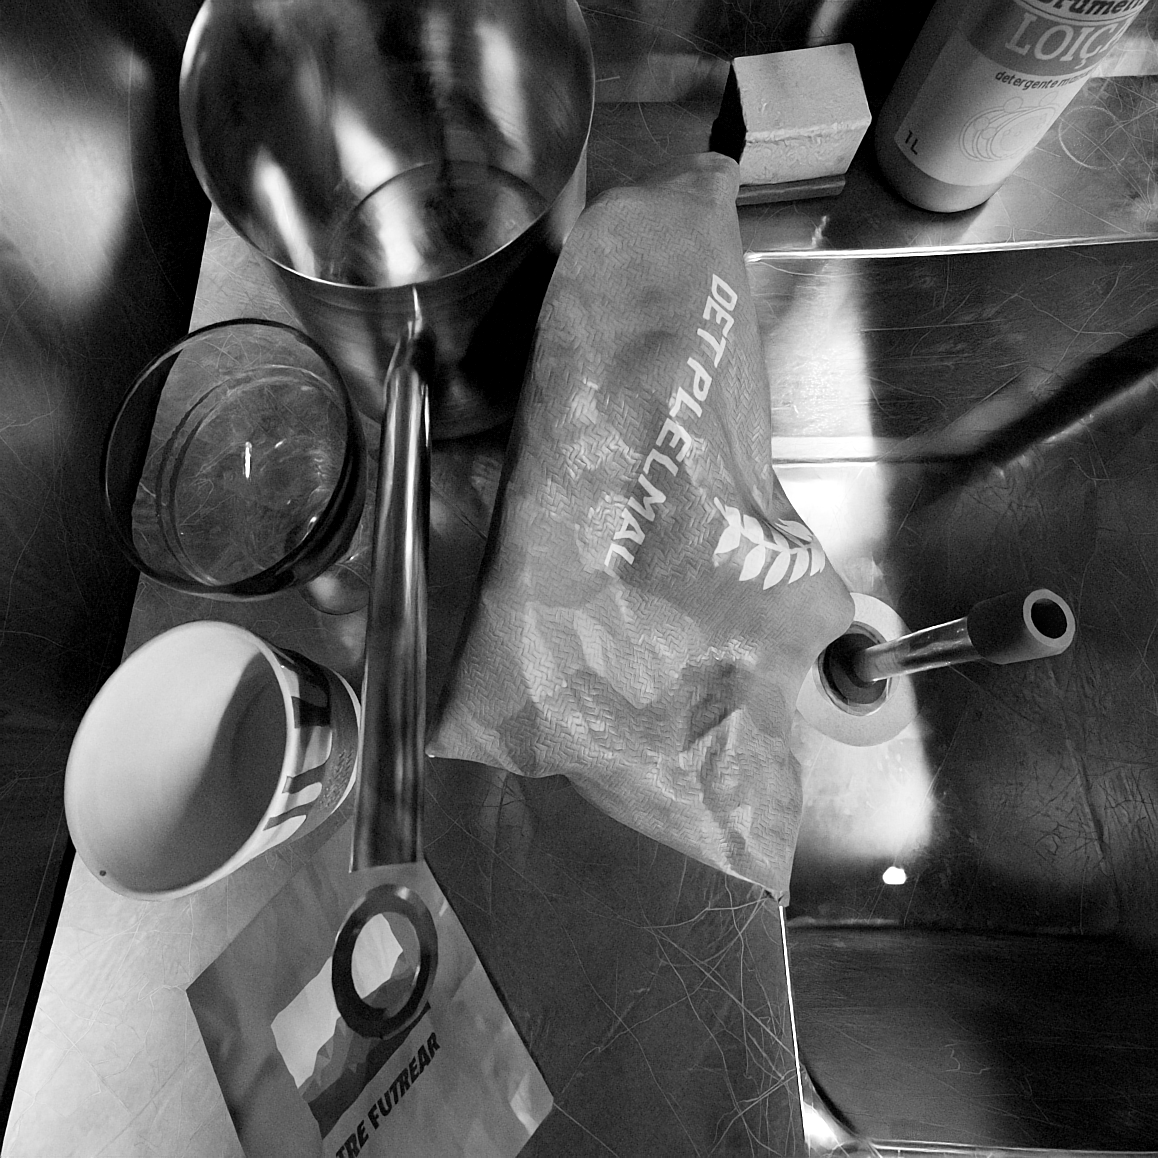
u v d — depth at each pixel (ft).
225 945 0.792
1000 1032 1.027
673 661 0.809
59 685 0.902
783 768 0.870
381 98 1.022
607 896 0.810
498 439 1.003
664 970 0.786
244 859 0.535
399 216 1.117
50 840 0.891
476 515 0.964
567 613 0.694
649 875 0.818
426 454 0.605
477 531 0.956
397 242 1.100
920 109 1.039
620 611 0.758
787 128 1.023
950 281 1.193
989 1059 0.941
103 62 1.015
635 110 1.215
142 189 1.084
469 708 0.692
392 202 1.126
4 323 0.830
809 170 1.094
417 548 0.542
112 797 0.572
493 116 1.059
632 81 1.205
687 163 0.832
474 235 1.106
